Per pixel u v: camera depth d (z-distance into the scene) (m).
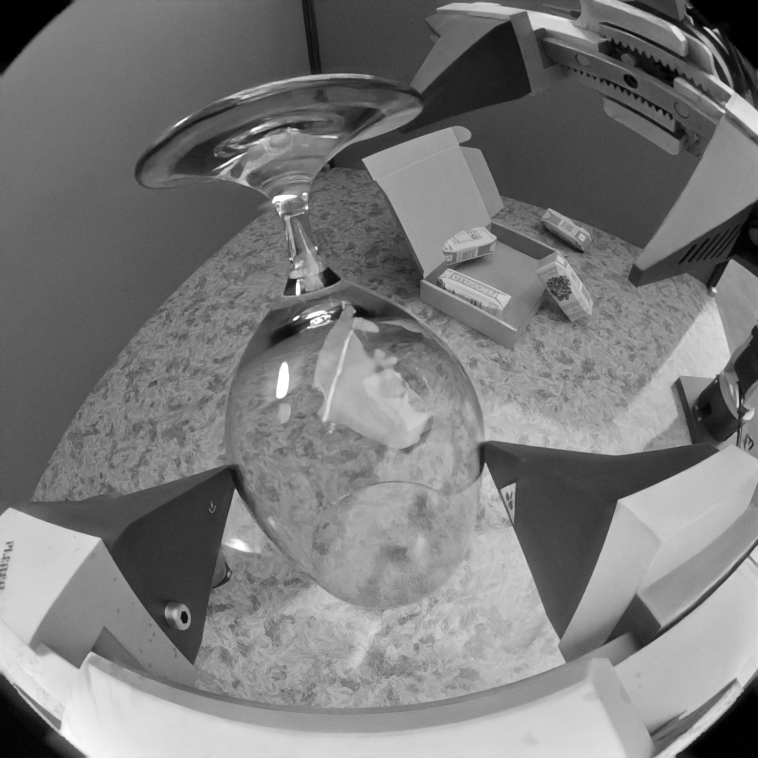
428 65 0.075
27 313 0.293
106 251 0.404
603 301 0.501
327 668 0.247
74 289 0.370
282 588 0.299
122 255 0.438
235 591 0.295
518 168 0.629
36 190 0.226
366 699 0.224
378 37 0.481
